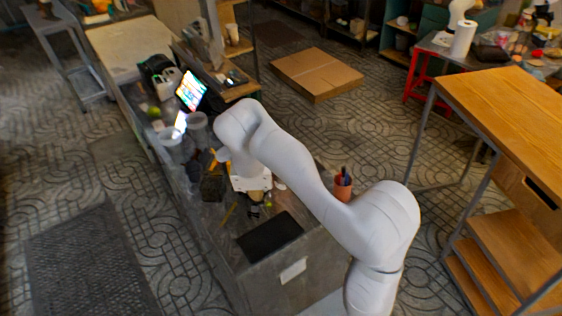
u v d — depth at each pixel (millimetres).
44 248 2233
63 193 2593
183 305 1912
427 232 2198
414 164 2663
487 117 1505
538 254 1547
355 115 3174
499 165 1412
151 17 2953
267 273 1185
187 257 2137
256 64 2661
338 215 443
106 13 3079
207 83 1596
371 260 431
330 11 4643
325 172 1383
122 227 2328
